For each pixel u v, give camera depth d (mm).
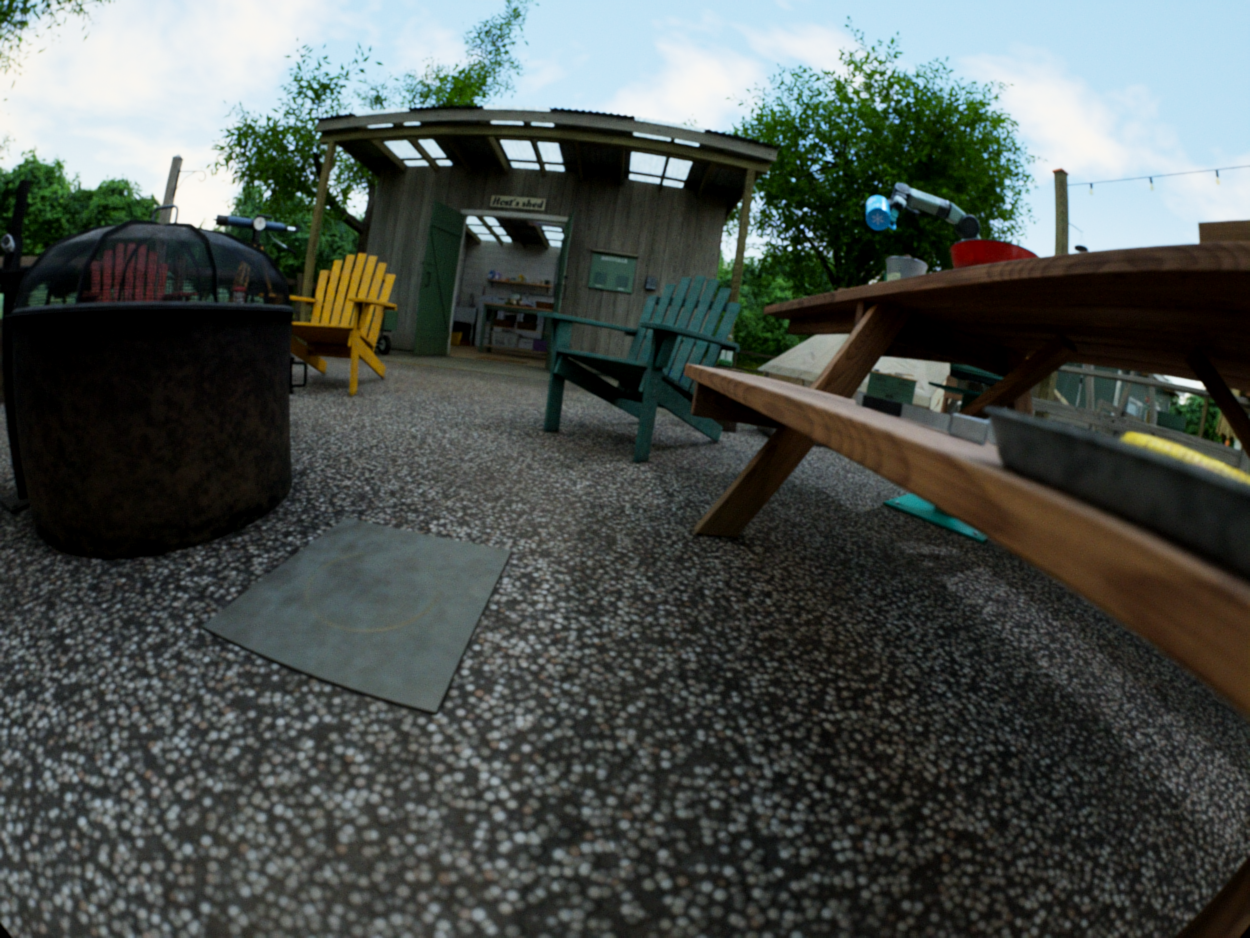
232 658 423
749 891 283
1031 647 685
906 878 267
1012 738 442
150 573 489
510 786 388
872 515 1559
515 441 1873
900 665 664
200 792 227
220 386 644
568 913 252
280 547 723
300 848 232
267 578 610
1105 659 586
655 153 4669
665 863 317
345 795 313
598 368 2211
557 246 9484
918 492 265
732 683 615
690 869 311
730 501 1166
